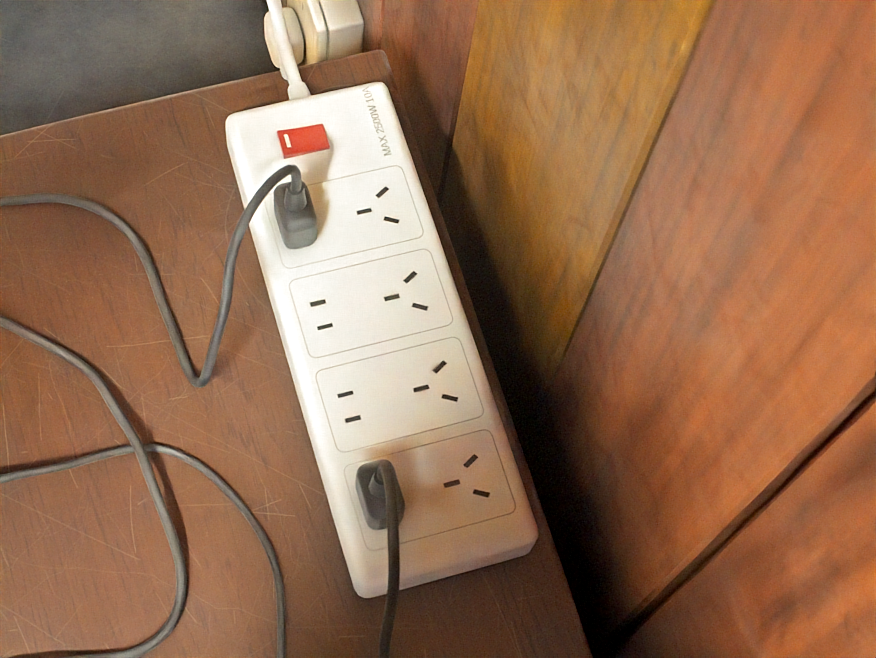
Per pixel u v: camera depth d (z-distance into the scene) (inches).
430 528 25.70
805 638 19.50
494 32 26.98
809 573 18.89
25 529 26.33
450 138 32.71
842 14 14.35
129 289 28.39
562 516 31.03
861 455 16.60
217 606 26.06
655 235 21.43
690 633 24.49
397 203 28.21
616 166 22.33
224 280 24.92
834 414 17.09
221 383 27.77
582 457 28.36
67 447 27.02
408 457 26.19
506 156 28.37
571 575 31.50
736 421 20.06
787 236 17.03
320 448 26.24
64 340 27.87
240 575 26.33
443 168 34.02
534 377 30.49
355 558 25.45
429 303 27.42
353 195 28.21
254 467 27.16
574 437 28.58
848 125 14.87
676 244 20.69
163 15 57.13
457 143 32.01
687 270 20.52
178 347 27.80
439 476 26.10
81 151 29.53
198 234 28.98
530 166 26.93
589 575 29.99
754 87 16.87
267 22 40.72
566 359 27.79
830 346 16.61
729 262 18.96
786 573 19.68
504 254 30.42
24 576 25.97
